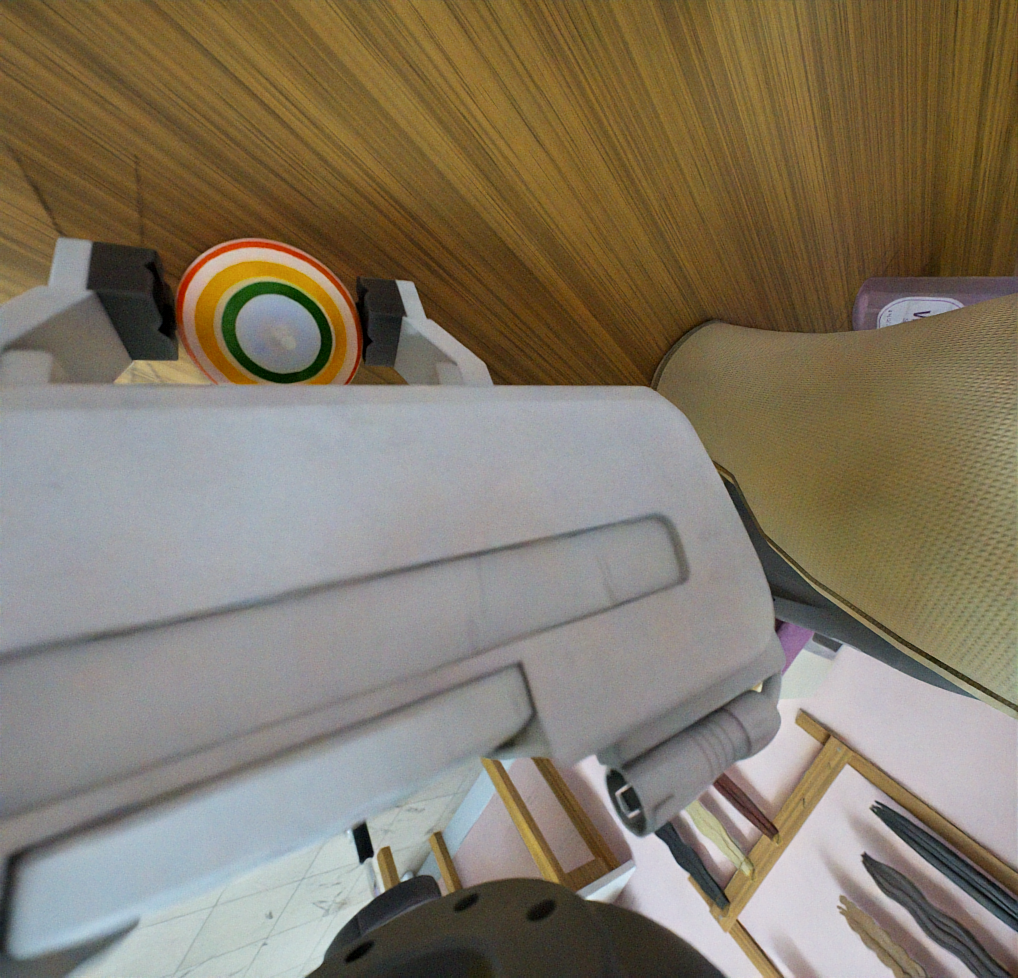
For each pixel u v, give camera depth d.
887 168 0.323
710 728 0.083
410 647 0.059
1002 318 0.151
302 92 0.124
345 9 0.122
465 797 2.073
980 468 0.130
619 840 1.558
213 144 0.118
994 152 0.349
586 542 0.080
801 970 1.145
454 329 0.180
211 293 0.086
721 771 0.079
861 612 0.174
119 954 1.273
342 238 0.144
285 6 0.115
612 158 0.189
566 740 0.058
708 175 0.225
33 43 0.096
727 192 0.238
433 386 0.084
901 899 1.025
